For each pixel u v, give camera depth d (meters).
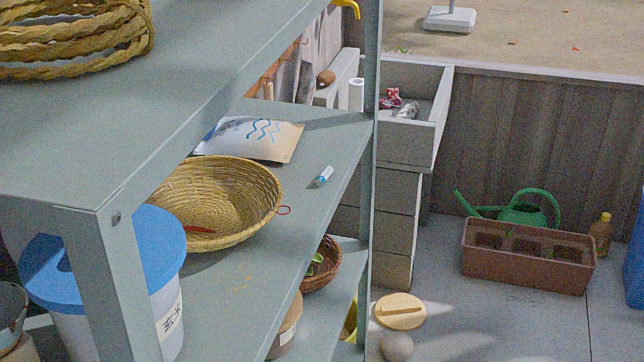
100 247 0.389
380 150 2.130
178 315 0.712
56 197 0.389
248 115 1.271
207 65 0.568
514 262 2.415
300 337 1.211
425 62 2.482
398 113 2.313
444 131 2.666
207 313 0.800
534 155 2.606
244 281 0.850
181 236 0.683
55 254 0.654
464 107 2.580
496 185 2.735
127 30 0.568
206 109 0.505
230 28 0.652
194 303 0.815
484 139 2.632
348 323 2.082
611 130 2.454
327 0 0.799
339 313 1.265
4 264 0.860
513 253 2.392
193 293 0.831
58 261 0.644
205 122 0.506
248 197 1.001
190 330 0.775
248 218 0.964
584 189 2.624
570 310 2.368
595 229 2.548
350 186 2.255
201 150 1.131
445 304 2.400
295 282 0.856
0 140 0.452
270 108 1.297
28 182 0.404
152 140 0.450
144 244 0.666
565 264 2.349
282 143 1.130
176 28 0.653
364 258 1.410
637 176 2.526
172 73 0.553
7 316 0.707
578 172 2.591
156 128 0.466
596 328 2.290
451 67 2.437
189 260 0.888
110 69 0.562
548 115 2.495
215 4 0.722
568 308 2.377
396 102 2.512
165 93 0.518
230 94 0.547
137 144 0.445
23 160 0.428
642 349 2.204
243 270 0.869
